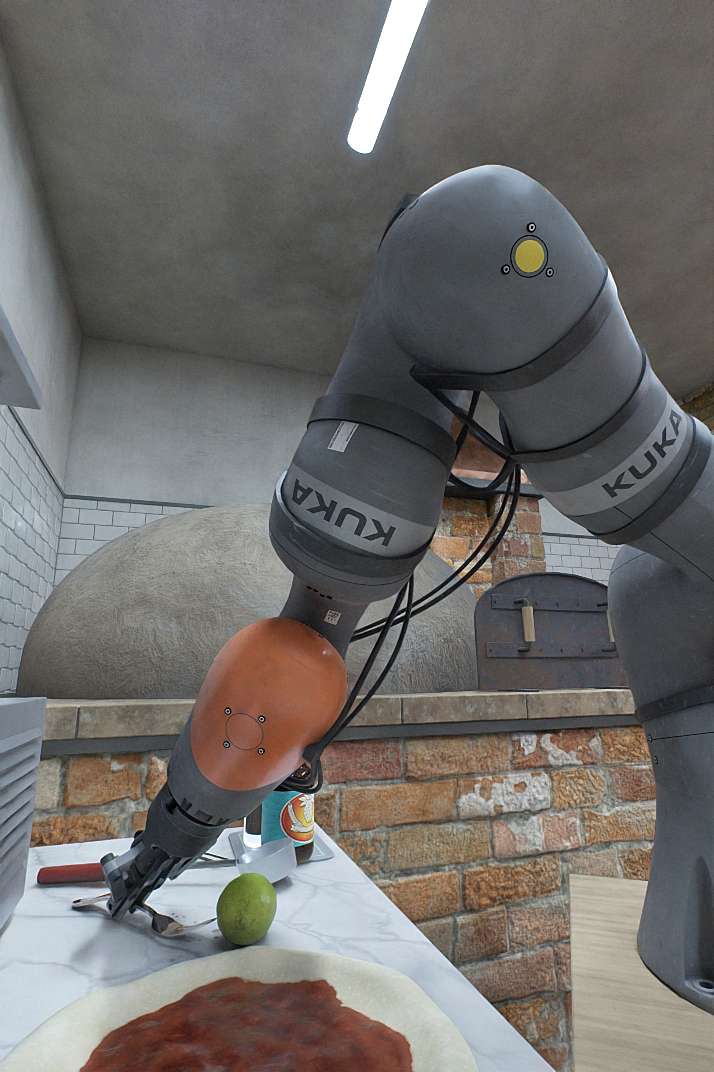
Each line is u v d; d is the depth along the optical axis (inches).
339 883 26.14
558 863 46.05
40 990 17.51
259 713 17.57
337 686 18.15
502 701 47.24
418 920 41.59
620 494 18.13
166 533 56.48
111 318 108.48
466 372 15.96
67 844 32.88
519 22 60.01
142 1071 13.58
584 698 49.91
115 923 22.21
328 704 17.87
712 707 20.58
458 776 45.27
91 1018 15.26
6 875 19.85
